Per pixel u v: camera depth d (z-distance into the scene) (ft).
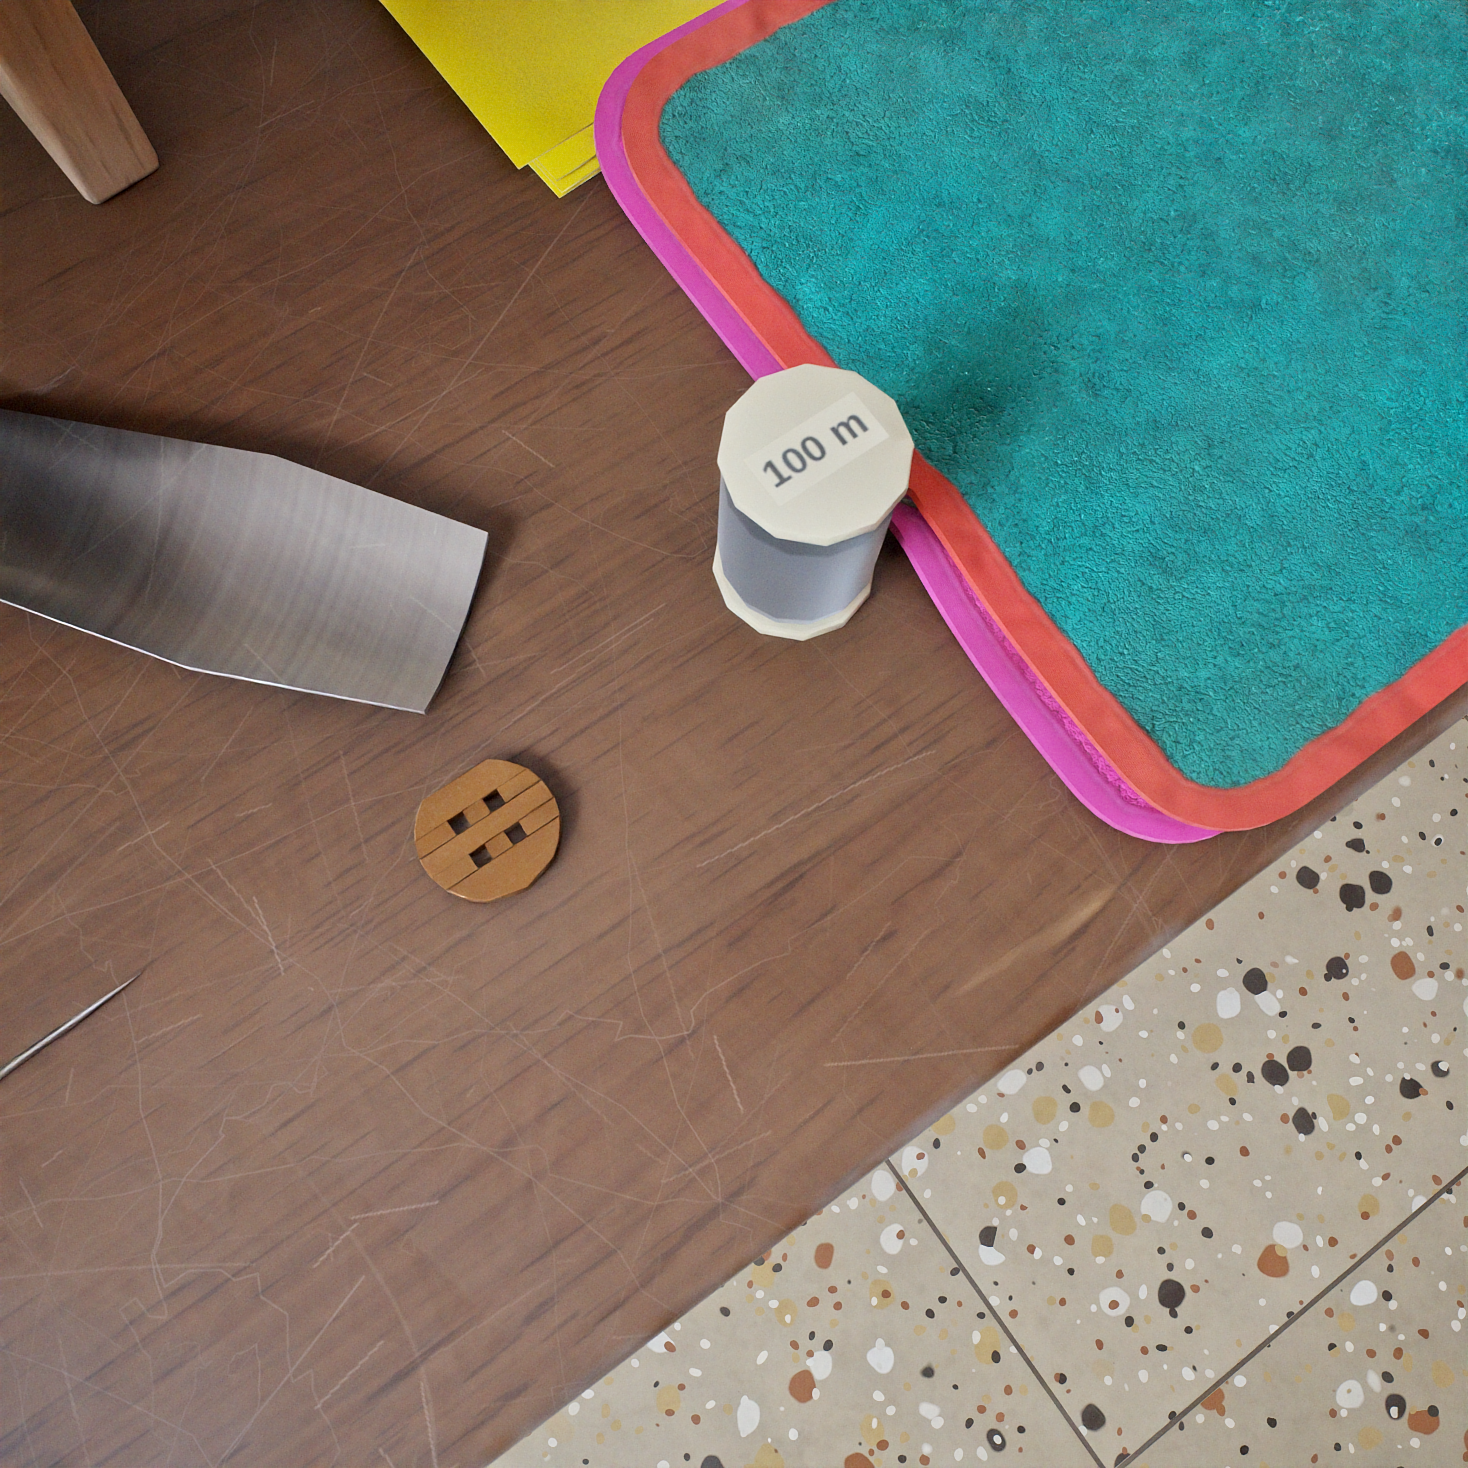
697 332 0.773
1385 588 0.722
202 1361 0.608
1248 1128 2.045
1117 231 0.785
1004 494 0.728
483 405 0.755
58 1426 0.599
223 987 0.657
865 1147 0.644
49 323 0.763
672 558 0.731
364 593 0.713
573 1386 0.611
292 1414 0.603
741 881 0.680
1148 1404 1.928
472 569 0.713
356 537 0.717
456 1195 0.632
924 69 0.816
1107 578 0.720
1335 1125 2.049
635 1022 0.658
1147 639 0.710
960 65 0.818
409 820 0.684
